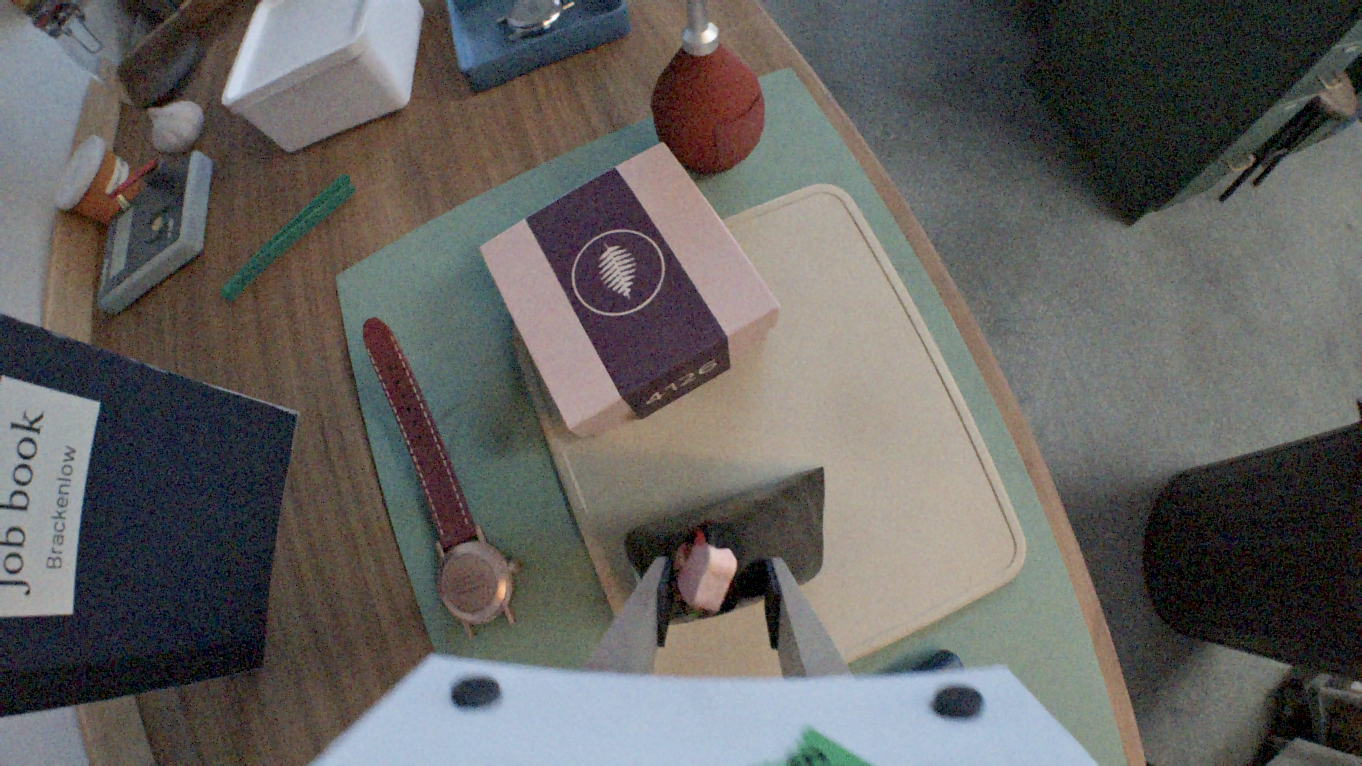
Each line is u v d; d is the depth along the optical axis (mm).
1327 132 950
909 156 1288
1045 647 224
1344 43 435
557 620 254
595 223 236
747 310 221
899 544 240
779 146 284
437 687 63
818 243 269
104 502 170
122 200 277
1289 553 595
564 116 307
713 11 311
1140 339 1134
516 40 321
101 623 165
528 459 270
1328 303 1053
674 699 63
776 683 66
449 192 307
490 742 53
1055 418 1134
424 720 55
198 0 389
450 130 317
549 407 271
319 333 302
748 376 262
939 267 264
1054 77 1181
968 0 1367
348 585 272
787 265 269
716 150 247
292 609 274
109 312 326
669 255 229
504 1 331
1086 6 942
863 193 274
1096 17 934
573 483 263
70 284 325
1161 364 1116
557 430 268
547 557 260
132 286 316
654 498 257
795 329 263
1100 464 1101
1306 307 1066
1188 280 1138
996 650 227
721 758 51
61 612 145
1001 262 1212
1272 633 637
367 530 276
